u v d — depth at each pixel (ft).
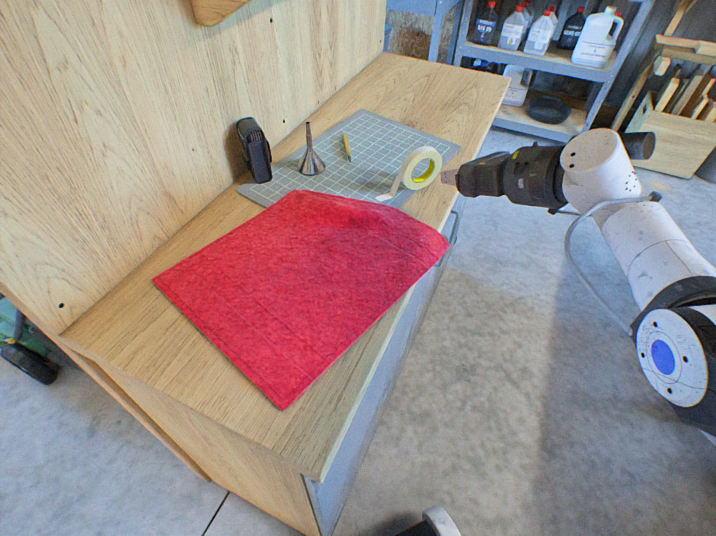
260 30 2.468
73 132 1.637
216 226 2.431
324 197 2.604
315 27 3.018
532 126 8.506
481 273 6.146
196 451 2.969
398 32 9.675
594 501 4.079
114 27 1.648
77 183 1.724
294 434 1.614
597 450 4.420
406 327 3.475
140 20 1.740
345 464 2.735
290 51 2.827
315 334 1.912
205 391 1.725
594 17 7.002
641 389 4.924
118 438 4.364
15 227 1.555
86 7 1.527
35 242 1.644
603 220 1.692
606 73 7.304
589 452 4.403
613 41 7.147
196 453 3.058
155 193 2.136
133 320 1.959
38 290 1.723
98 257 1.943
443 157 2.987
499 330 5.451
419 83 3.883
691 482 4.226
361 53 3.915
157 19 1.812
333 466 2.261
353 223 2.415
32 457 4.211
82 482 4.066
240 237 2.347
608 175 1.502
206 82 2.206
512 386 4.903
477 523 3.921
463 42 7.963
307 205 2.483
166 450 4.294
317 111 3.445
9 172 1.473
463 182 2.048
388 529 3.867
